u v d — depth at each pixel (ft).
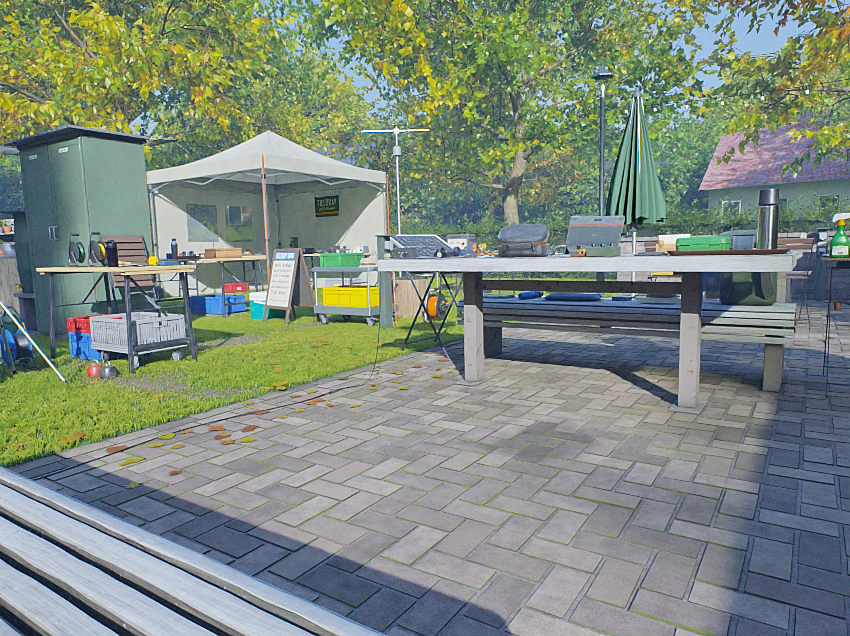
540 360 13.714
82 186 17.130
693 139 161.165
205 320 22.677
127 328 13.108
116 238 17.908
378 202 37.574
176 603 2.071
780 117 51.593
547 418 9.114
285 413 9.720
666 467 7.022
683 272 8.347
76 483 6.938
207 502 6.311
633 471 6.887
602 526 5.574
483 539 5.387
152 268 13.292
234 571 2.254
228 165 30.181
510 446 7.855
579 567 4.870
